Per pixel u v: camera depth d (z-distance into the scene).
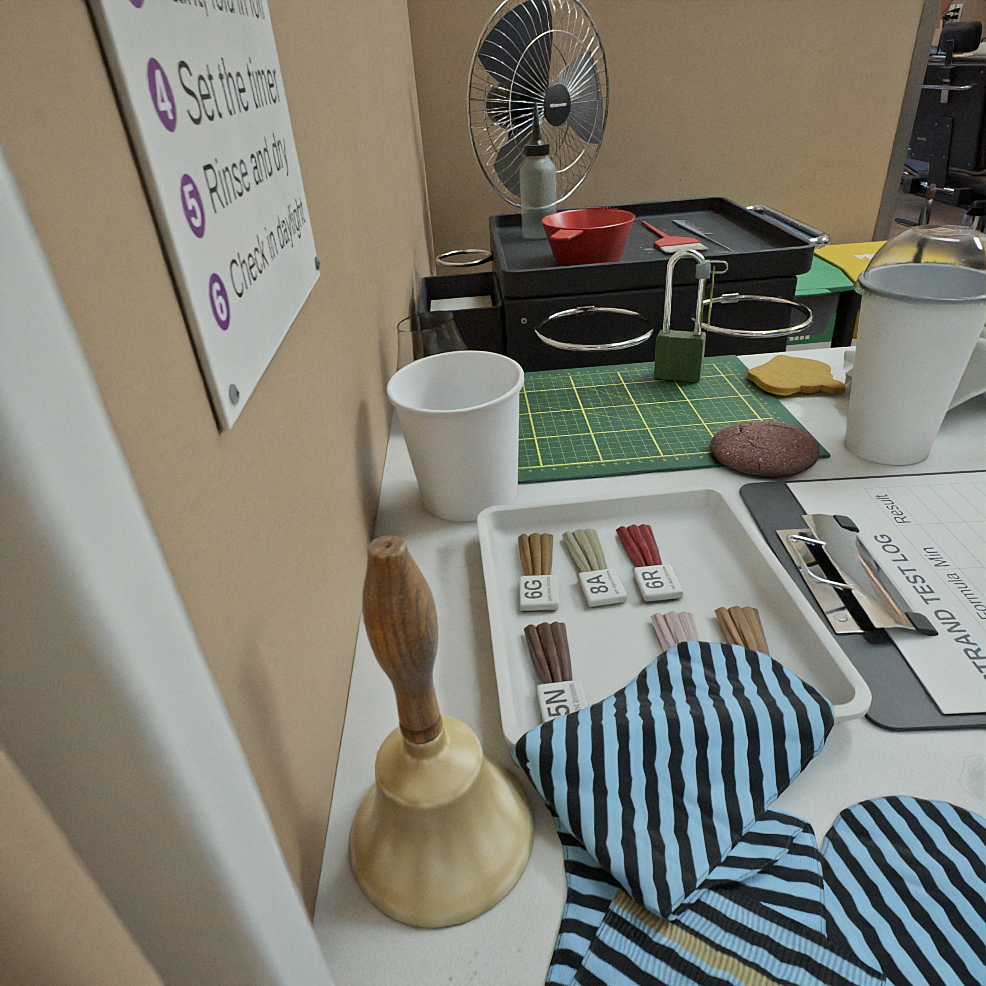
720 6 1.624
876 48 1.684
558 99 1.448
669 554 0.465
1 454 0.060
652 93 1.713
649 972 0.256
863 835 0.296
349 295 0.499
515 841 0.297
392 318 0.760
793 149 1.795
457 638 0.416
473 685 0.385
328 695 0.343
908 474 0.526
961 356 0.490
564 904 0.283
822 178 1.835
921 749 0.331
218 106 0.242
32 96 0.142
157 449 0.184
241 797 0.099
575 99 1.536
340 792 0.334
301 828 0.281
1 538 0.065
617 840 0.290
